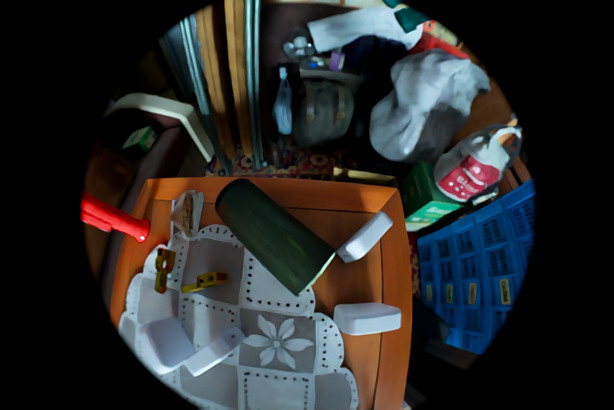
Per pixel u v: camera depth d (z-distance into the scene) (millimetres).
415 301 403
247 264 204
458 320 350
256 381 129
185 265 195
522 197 196
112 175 286
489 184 313
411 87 365
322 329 171
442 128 475
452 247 481
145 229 202
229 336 126
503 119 462
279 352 153
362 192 265
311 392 126
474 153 281
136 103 381
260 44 892
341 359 151
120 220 147
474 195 407
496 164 270
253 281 195
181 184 256
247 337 162
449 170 377
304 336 169
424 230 745
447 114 408
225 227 225
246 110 552
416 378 234
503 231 261
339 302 191
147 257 190
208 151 823
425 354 286
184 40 215
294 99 718
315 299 192
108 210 125
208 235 217
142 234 196
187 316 160
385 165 690
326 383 136
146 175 416
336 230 235
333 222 240
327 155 960
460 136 885
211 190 253
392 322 121
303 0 456
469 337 274
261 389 124
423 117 447
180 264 192
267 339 161
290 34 616
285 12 529
